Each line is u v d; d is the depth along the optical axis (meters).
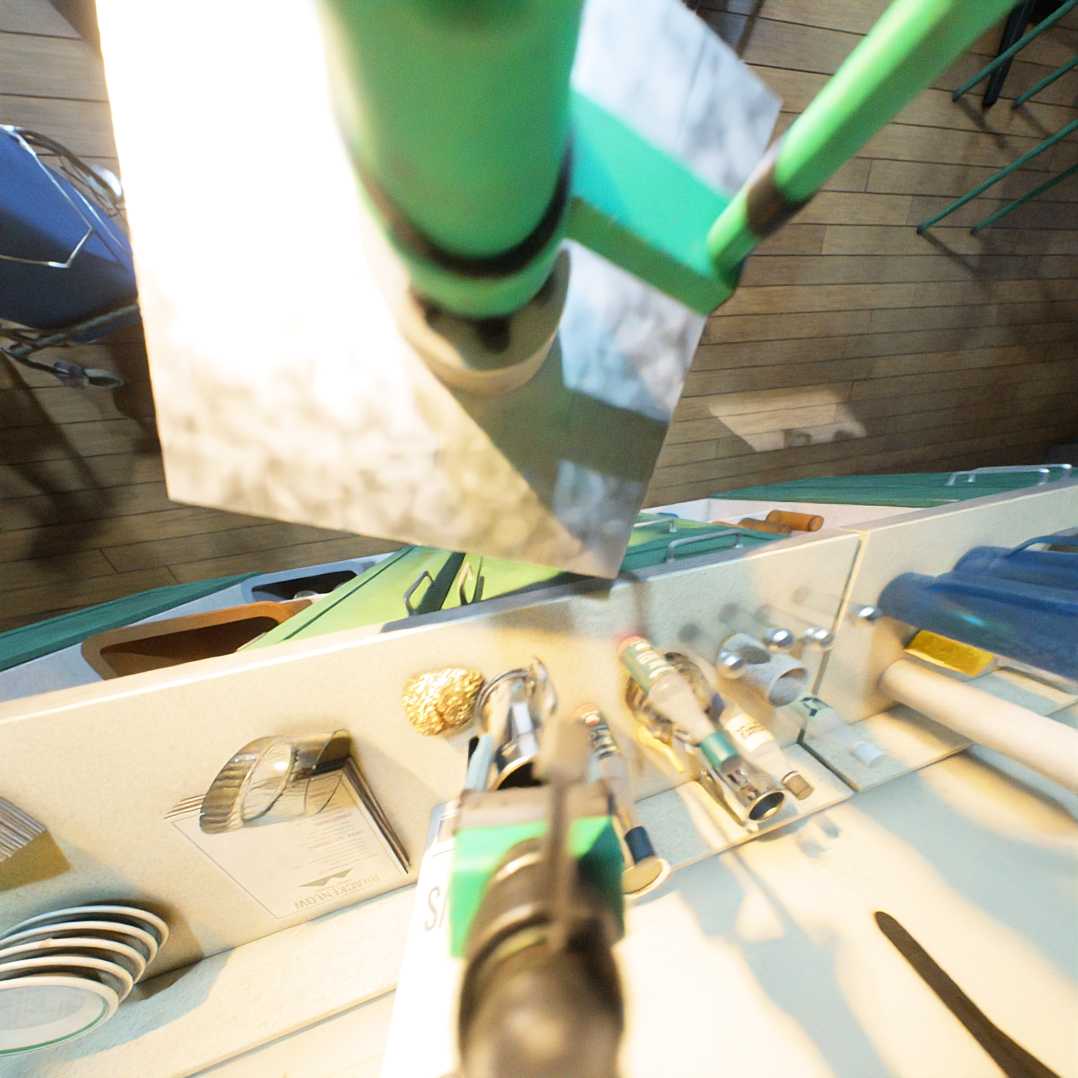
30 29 0.591
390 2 0.055
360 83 0.069
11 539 0.853
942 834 0.450
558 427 0.236
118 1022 0.362
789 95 0.909
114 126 0.652
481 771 0.155
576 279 0.204
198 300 0.166
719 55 0.181
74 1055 0.343
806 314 1.164
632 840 0.255
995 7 0.066
